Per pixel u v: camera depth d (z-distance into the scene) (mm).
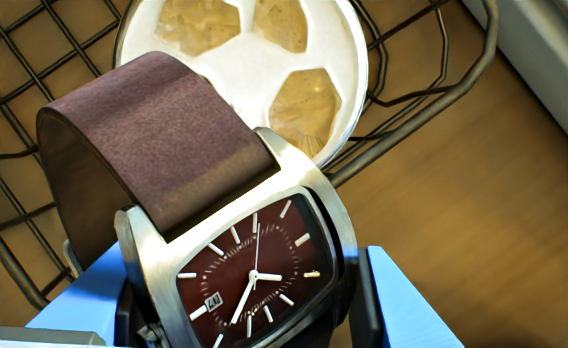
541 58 417
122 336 148
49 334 131
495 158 463
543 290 462
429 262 459
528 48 422
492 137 464
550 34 399
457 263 460
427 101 462
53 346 113
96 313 144
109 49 453
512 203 463
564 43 399
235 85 327
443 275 460
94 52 453
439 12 404
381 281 163
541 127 466
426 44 463
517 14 407
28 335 130
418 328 147
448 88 361
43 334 130
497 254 462
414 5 464
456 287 460
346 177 343
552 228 464
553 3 398
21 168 449
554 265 463
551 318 462
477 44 465
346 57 330
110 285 154
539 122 466
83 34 453
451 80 464
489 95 465
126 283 158
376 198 459
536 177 464
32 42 451
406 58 463
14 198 391
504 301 461
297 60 329
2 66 450
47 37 452
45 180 449
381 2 463
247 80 328
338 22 331
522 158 464
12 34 451
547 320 462
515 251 462
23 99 450
